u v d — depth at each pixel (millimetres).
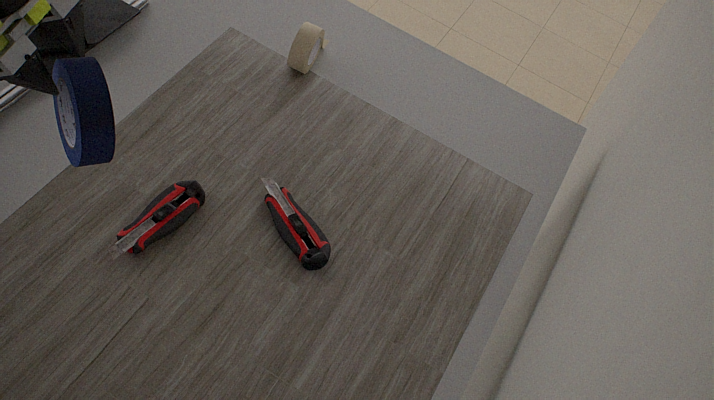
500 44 2845
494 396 1086
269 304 1059
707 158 718
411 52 1471
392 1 2852
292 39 1413
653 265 685
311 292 1087
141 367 961
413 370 1049
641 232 802
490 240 1225
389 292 1118
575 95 2762
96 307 996
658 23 1916
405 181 1260
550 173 1354
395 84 1403
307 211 1174
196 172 1170
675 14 1667
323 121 1301
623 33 3083
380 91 1382
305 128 1281
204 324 1018
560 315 963
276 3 1466
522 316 1270
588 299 861
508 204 1283
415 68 1444
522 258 1218
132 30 1329
